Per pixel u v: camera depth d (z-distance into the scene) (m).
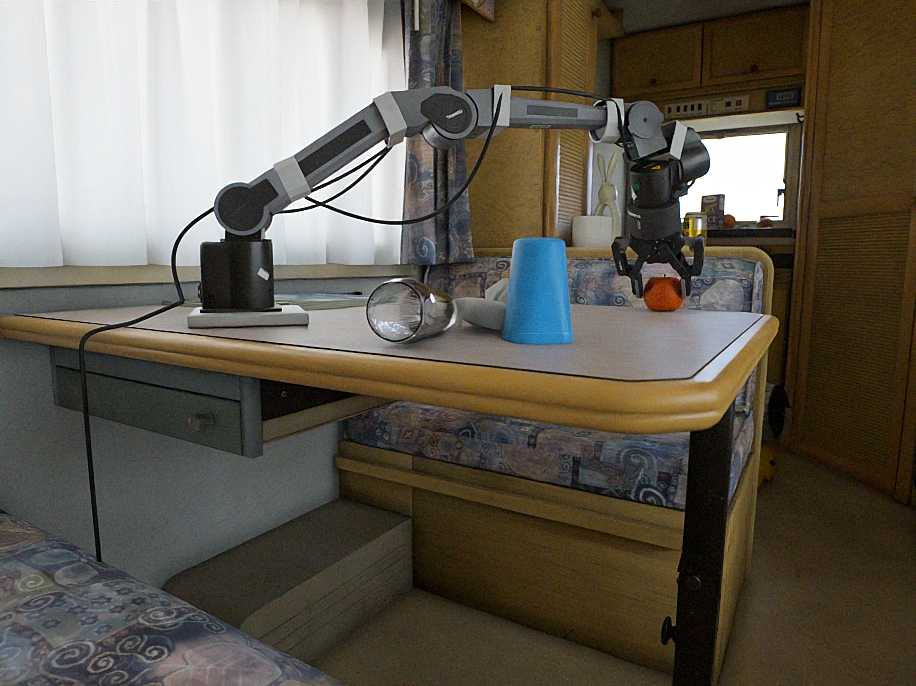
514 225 1.707
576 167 1.838
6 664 0.488
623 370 0.428
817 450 2.300
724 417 0.670
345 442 1.497
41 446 0.921
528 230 1.686
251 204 0.704
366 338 0.600
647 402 0.374
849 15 2.102
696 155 0.836
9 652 0.503
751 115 2.827
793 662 1.152
